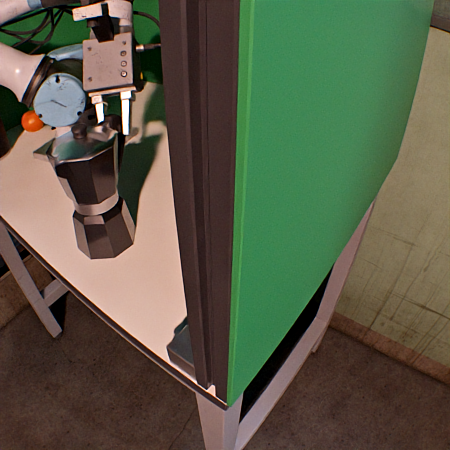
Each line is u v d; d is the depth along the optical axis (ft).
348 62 0.644
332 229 1.182
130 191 1.971
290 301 1.095
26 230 1.723
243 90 0.401
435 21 1.792
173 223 1.771
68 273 1.514
